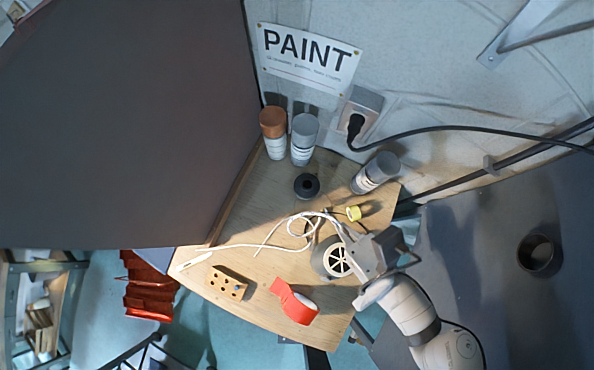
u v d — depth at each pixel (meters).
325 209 0.566
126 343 1.123
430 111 0.303
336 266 0.449
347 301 0.509
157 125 0.211
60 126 0.095
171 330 1.202
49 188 0.099
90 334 1.094
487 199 0.340
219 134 0.371
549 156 0.188
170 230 0.330
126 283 1.279
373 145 0.286
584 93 0.078
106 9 0.082
